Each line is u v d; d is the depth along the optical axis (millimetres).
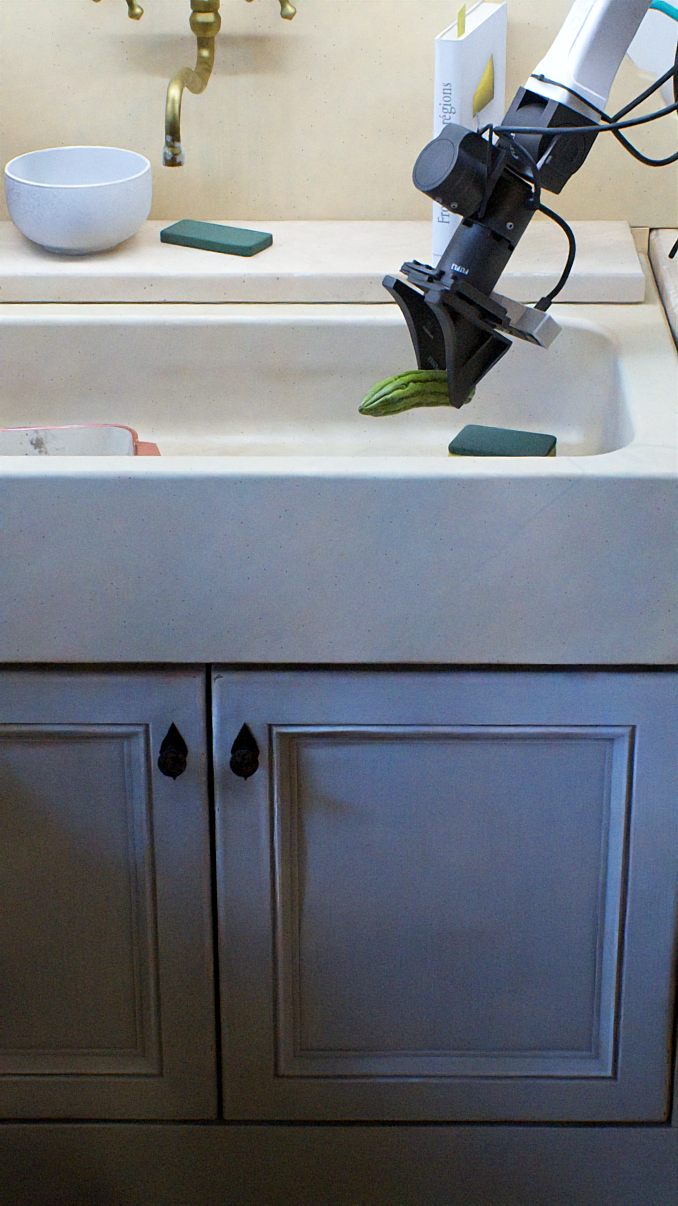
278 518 2213
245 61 2666
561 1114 2514
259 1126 2532
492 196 2373
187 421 2595
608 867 2403
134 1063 2502
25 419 2597
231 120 2693
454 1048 2500
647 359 2445
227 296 2587
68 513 2214
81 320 2560
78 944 2454
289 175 2717
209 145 2705
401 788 2375
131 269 2587
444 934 2444
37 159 2679
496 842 2399
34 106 2689
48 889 2428
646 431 2280
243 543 2224
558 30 2647
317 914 2436
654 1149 2537
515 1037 2494
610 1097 2505
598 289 2579
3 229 2708
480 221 2373
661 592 2239
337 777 2371
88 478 2200
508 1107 2511
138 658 2274
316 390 2584
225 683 2314
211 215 2737
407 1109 2514
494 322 2401
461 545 2222
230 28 2651
